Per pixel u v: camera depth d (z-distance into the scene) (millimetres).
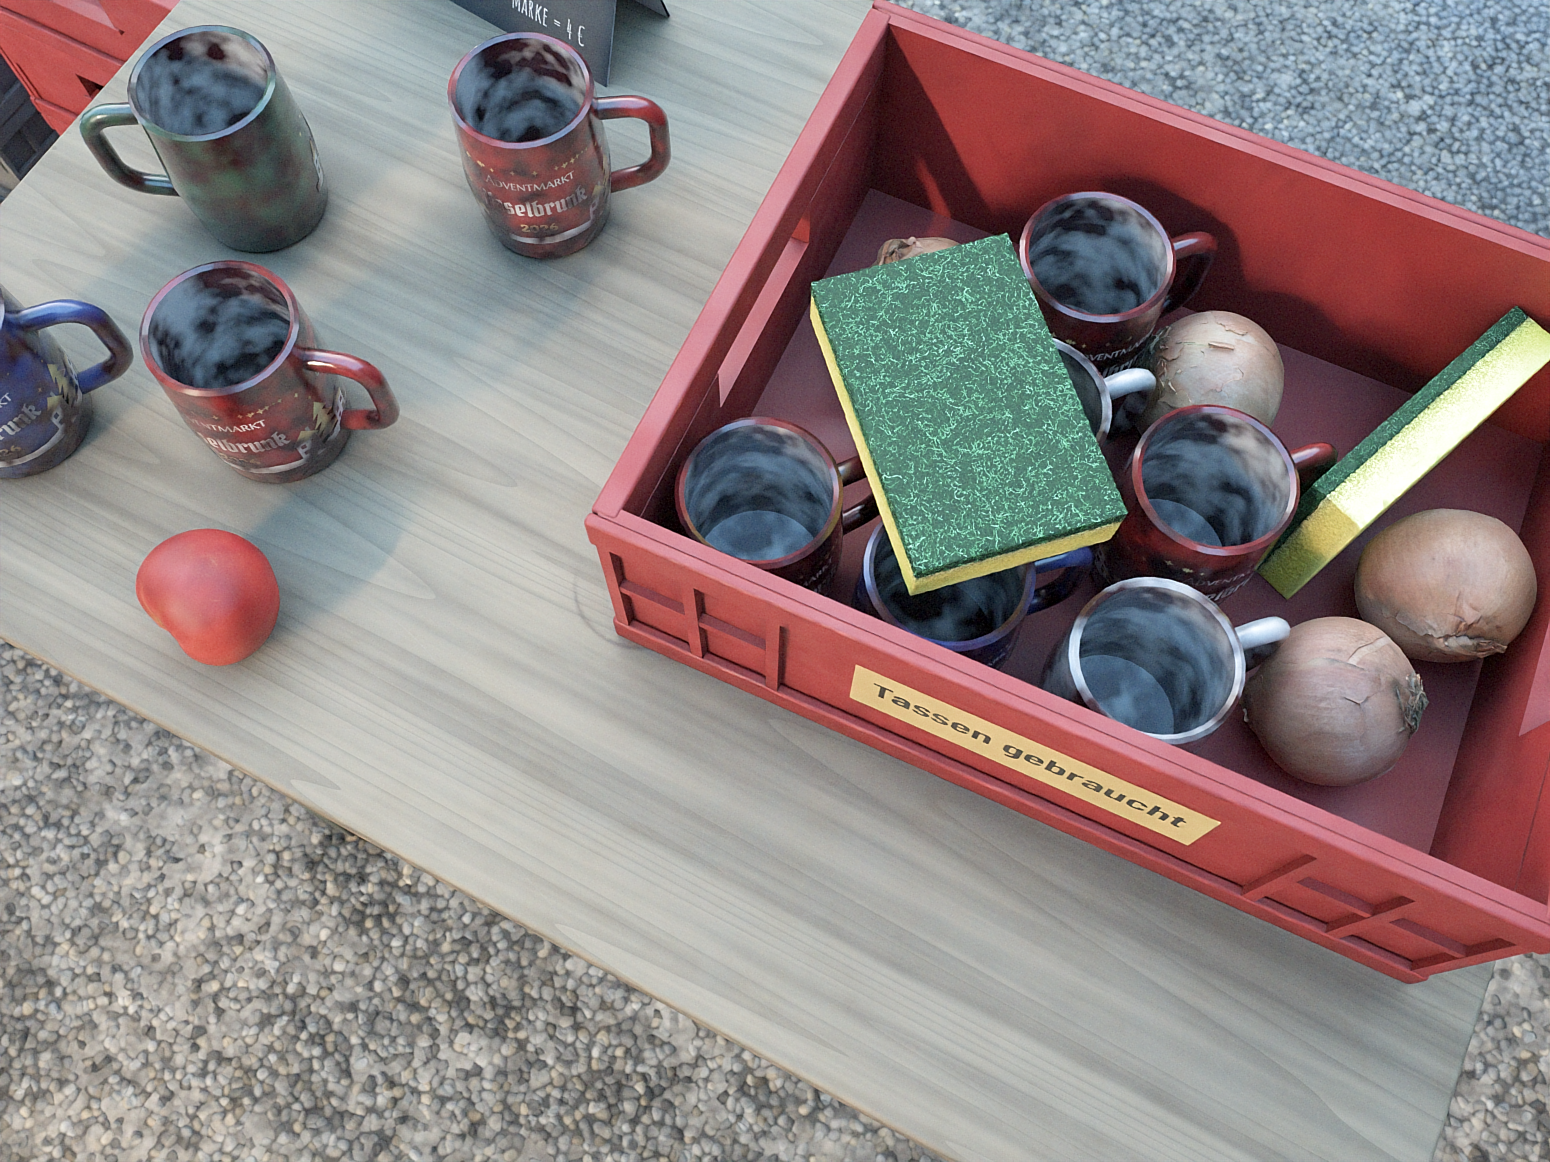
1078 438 568
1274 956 627
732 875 637
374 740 658
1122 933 629
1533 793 553
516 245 746
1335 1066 610
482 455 713
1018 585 602
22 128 1524
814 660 600
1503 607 605
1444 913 521
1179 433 626
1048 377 578
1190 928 631
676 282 753
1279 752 608
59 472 707
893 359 581
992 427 569
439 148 783
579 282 752
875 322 587
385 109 793
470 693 667
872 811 648
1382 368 712
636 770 654
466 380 729
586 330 741
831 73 806
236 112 748
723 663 653
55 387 673
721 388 646
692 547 551
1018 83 647
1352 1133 600
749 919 630
